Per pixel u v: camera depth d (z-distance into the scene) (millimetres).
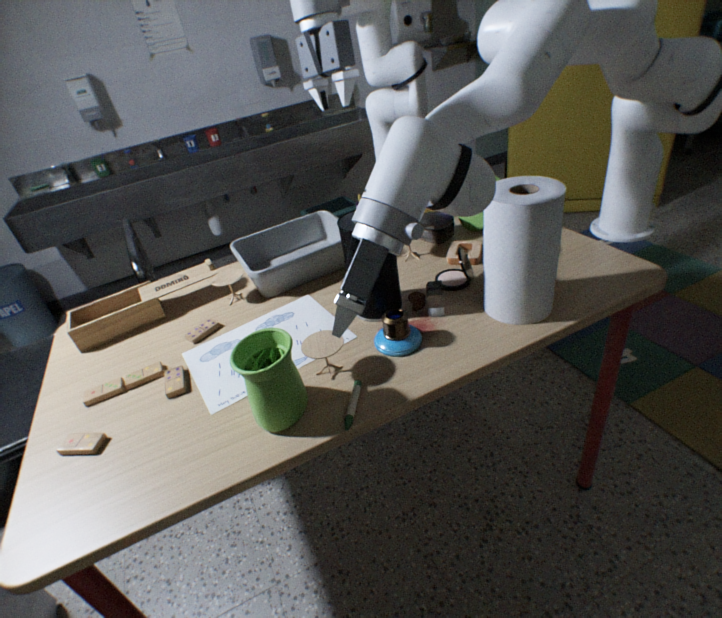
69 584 625
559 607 1028
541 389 1567
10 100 2148
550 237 698
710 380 1466
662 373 1523
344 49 666
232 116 2580
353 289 474
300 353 828
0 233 2384
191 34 2319
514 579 1091
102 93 2282
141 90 2343
